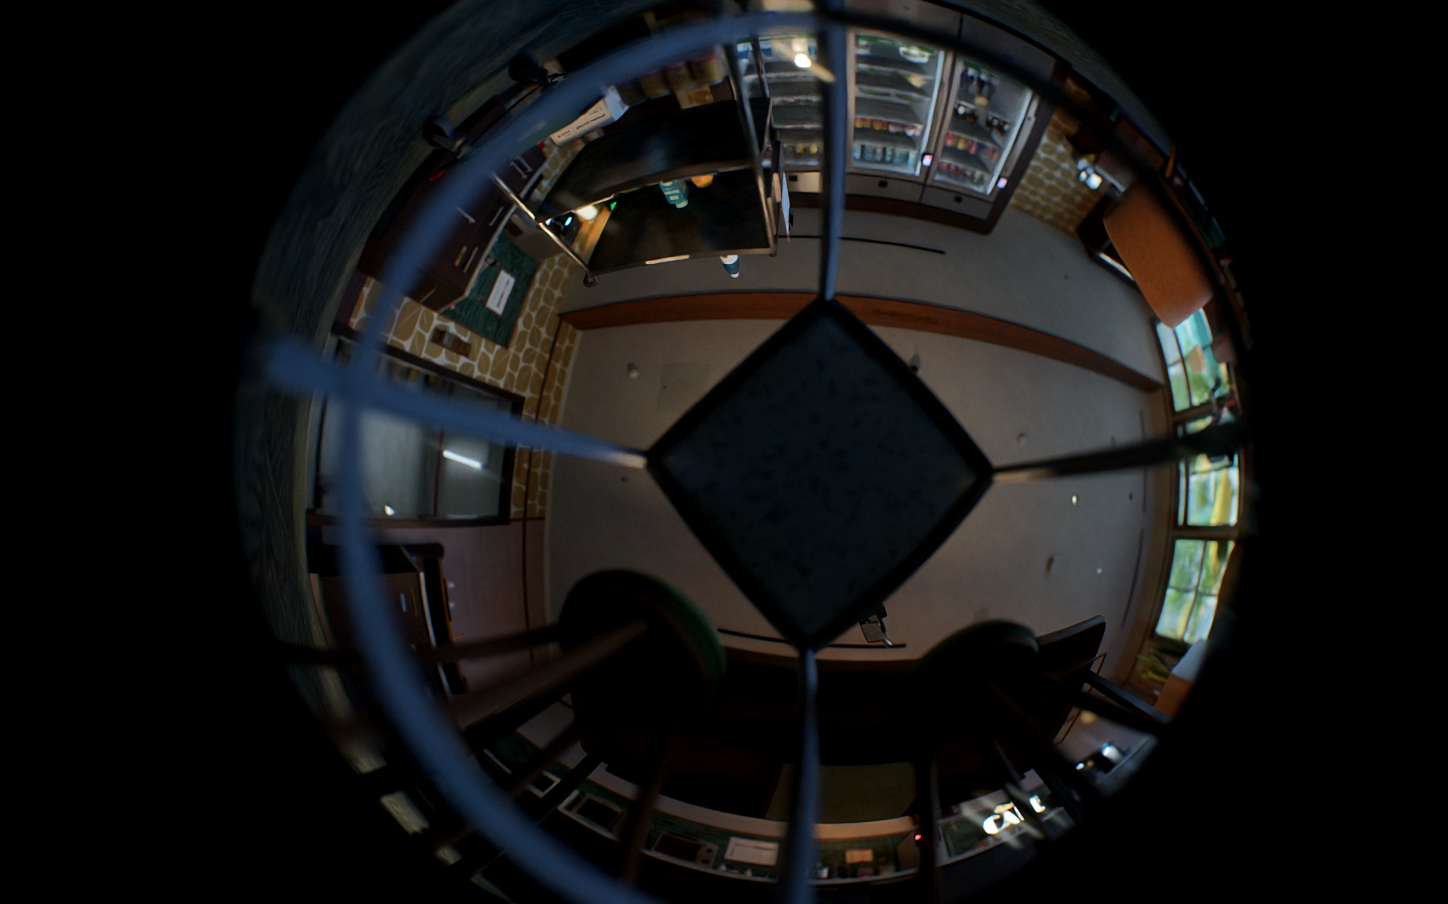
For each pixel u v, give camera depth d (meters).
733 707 0.521
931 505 0.529
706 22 0.068
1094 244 1.389
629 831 0.095
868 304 2.269
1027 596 1.819
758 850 0.695
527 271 2.254
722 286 2.463
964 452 0.531
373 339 0.090
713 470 0.628
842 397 0.602
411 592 0.889
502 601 2.116
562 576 2.789
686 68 0.310
